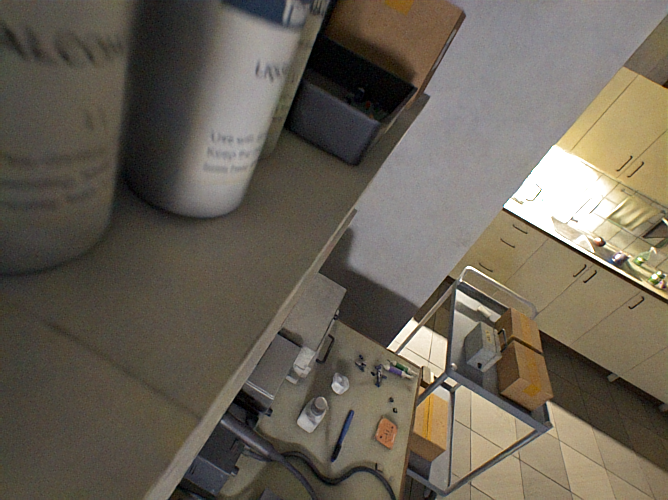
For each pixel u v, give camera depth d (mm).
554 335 3347
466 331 1678
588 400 3063
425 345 2736
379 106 667
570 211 3396
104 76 146
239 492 884
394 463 1099
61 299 173
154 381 163
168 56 191
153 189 235
